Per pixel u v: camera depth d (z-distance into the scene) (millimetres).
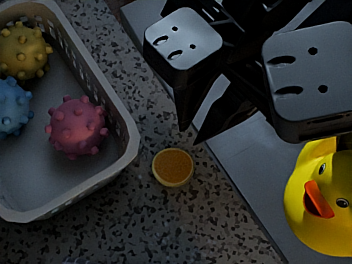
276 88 345
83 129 705
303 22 980
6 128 723
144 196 739
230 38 593
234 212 732
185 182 727
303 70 346
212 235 724
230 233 725
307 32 354
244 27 590
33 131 759
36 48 741
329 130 356
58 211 722
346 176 467
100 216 731
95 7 817
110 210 734
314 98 340
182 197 738
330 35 352
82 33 805
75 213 733
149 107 773
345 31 352
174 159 735
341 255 503
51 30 807
